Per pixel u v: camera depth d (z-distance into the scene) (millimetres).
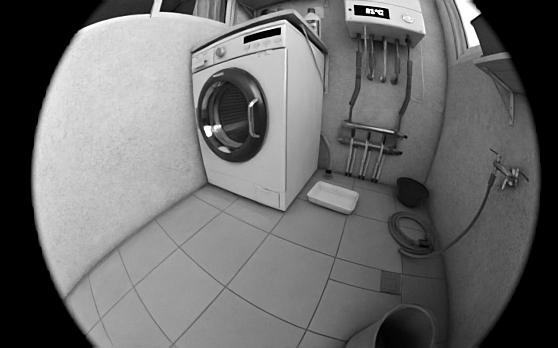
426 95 638
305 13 712
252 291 427
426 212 726
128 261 398
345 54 777
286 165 666
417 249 500
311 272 496
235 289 427
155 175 660
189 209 774
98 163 340
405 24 349
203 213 755
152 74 471
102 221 369
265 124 585
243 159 694
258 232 667
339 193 926
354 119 960
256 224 710
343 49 764
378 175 1023
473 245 248
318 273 491
